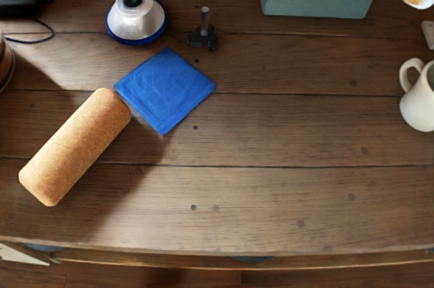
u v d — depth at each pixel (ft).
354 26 2.295
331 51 2.209
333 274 4.191
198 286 4.248
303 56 2.201
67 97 2.149
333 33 2.274
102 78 2.200
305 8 2.287
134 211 1.811
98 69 2.232
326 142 1.926
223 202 1.809
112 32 2.305
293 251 1.672
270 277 4.241
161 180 1.882
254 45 2.257
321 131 1.959
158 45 2.294
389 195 1.759
